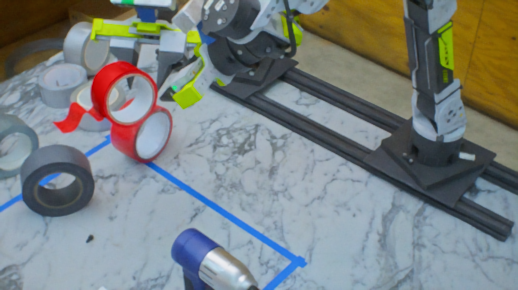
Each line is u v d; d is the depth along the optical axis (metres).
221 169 1.268
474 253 1.108
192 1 0.825
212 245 0.860
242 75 1.422
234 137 1.342
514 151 2.730
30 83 1.485
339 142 1.285
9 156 1.265
